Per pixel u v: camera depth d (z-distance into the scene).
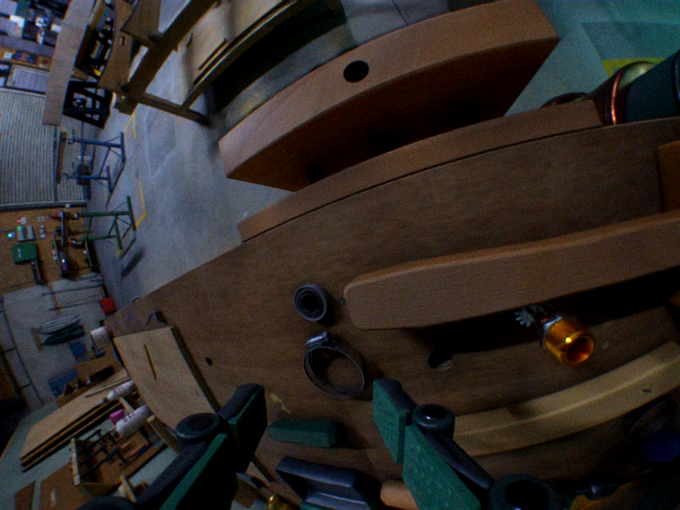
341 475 0.203
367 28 0.687
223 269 0.196
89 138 2.386
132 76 0.563
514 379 0.123
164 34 0.467
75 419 0.764
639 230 0.052
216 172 1.180
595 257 0.064
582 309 0.097
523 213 0.102
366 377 0.166
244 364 0.223
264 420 0.082
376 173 0.126
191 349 0.271
